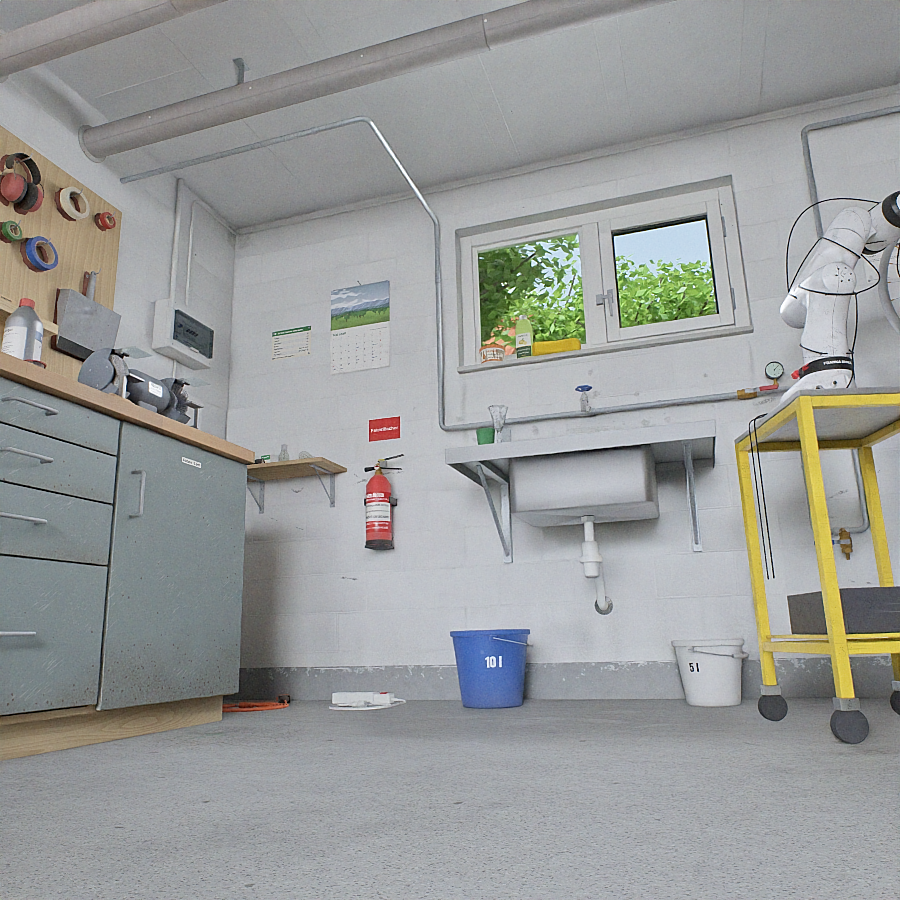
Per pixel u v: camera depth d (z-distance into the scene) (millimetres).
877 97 2887
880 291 2363
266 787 1244
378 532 3031
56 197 2633
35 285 2508
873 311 2729
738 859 779
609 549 2842
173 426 2153
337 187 3454
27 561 1664
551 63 2738
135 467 2022
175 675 2090
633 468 2419
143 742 1864
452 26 2365
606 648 2766
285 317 3560
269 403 3481
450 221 3386
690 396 2872
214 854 854
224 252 3657
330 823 987
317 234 3609
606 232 3211
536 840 877
